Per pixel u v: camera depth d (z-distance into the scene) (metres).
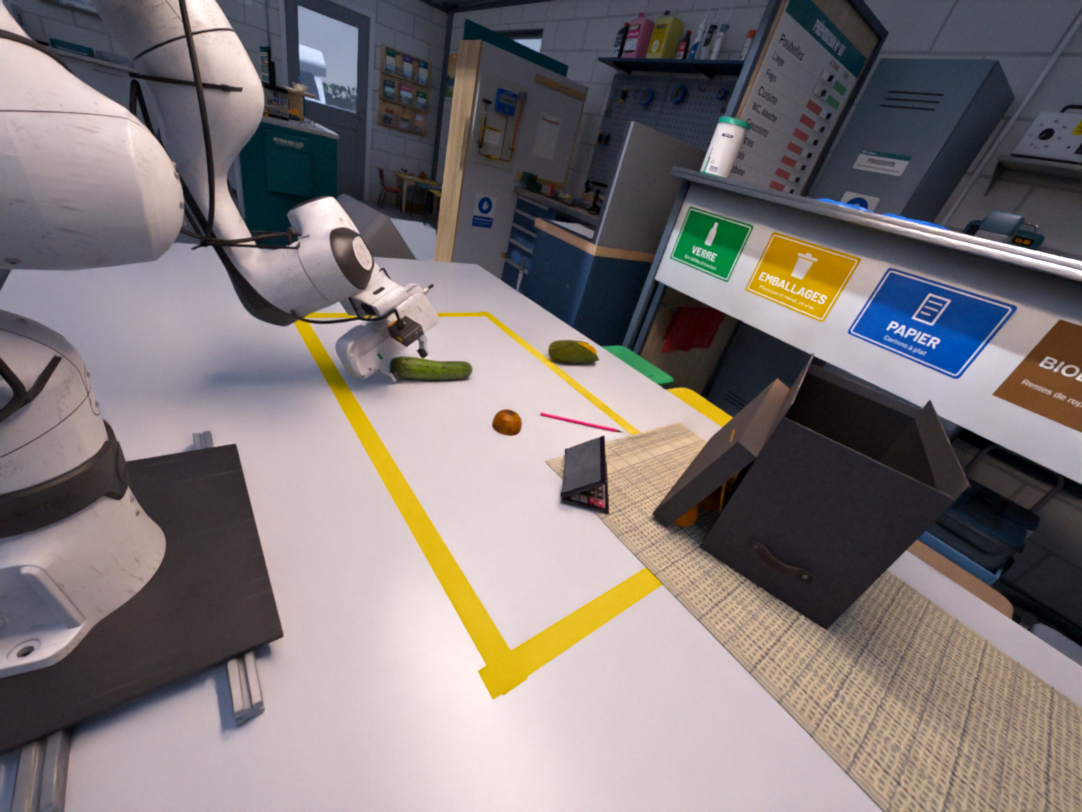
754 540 0.586
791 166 1.898
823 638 0.556
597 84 3.661
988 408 1.005
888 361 1.145
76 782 0.296
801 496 0.537
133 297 0.864
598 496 0.673
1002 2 1.835
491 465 0.692
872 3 2.173
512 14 4.452
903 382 1.125
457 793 0.340
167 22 0.418
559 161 3.658
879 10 2.155
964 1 1.922
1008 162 1.764
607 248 1.863
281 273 0.580
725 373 2.543
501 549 0.554
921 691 0.523
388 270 1.405
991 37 1.872
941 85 1.681
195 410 0.633
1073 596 1.874
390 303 0.691
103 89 3.969
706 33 2.865
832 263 1.220
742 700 0.462
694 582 0.583
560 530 0.608
